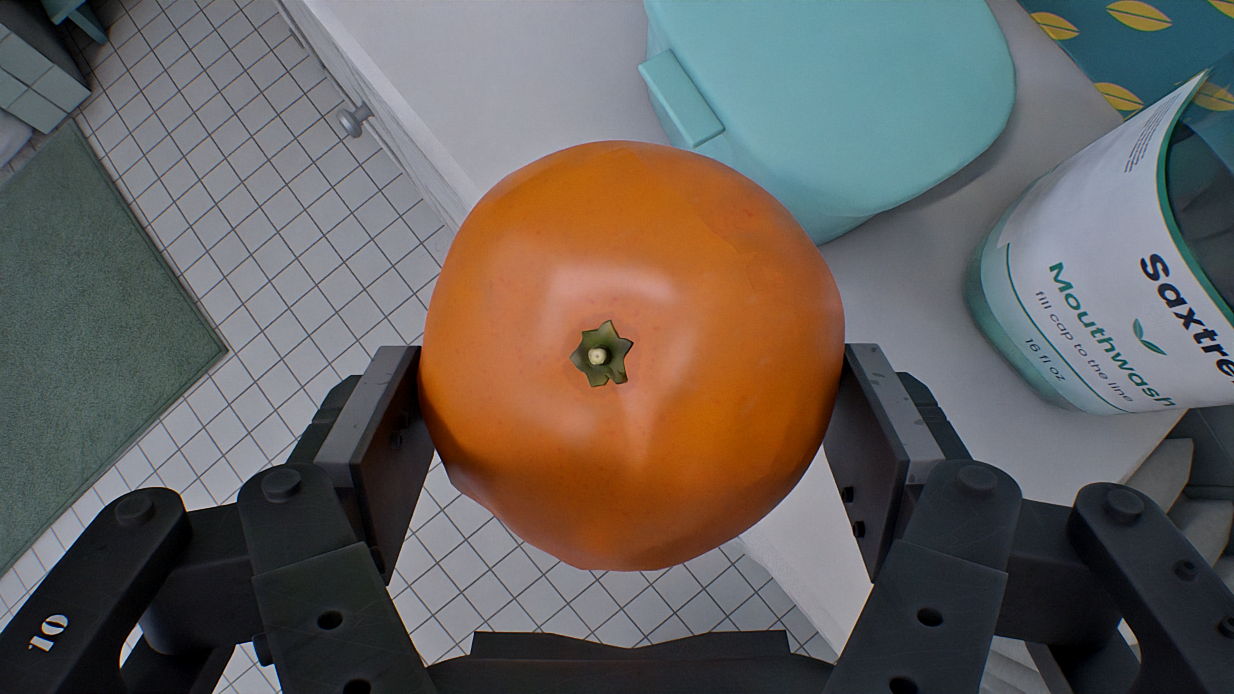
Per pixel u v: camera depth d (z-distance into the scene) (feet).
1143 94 0.808
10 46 2.940
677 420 0.345
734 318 0.335
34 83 3.232
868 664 0.206
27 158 3.549
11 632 0.223
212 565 0.285
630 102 0.832
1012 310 0.720
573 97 0.830
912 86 0.606
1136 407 0.668
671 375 0.341
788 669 0.229
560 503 0.366
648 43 0.746
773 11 0.606
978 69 0.614
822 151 0.601
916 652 0.208
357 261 3.571
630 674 0.229
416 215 3.606
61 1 3.202
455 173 0.823
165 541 0.274
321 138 3.626
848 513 0.403
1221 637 0.221
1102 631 0.292
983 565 0.261
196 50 3.649
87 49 3.626
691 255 0.338
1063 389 0.739
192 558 0.287
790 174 0.605
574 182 0.358
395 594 3.421
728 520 0.373
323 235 3.577
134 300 3.480
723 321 0.335
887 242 0.829
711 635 0.247
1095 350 0.642
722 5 0.606
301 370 3.507
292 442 3.470
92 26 3.462
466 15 0.836
